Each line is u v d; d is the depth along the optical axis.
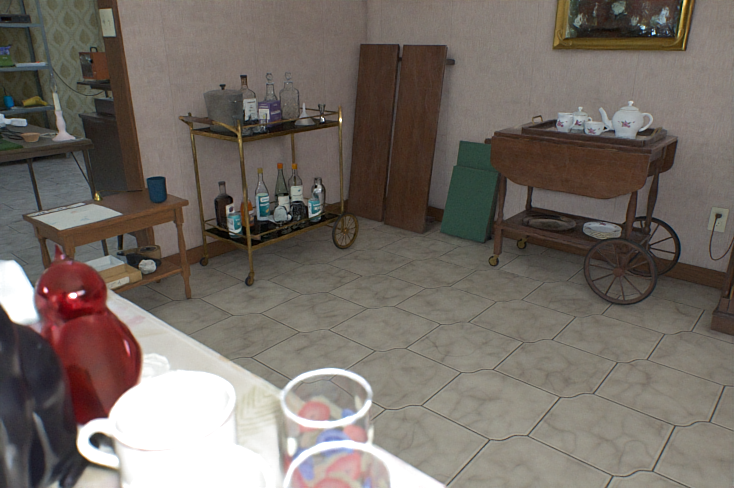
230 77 2.926
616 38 2.667
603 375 2.009
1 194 4.356
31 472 0.509
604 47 2.693
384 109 3.508
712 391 1.916
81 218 2.214
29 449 0.471
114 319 0.641
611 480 1.537
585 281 2.772
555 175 2.527
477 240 3.293
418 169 3.390
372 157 3.625
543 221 2.902
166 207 2.382
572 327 2.338
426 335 2.282
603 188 2.402
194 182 2.905
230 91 2.643
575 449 1.652
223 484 0.413
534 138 2.567
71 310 0.623
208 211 3.012
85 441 0.428
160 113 2.675
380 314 2.456
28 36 5.467
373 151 3.612
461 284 2.746
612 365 2.069
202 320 2.412
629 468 1.579
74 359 0.582
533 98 3.031
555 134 2.522
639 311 2.470
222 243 3.118
